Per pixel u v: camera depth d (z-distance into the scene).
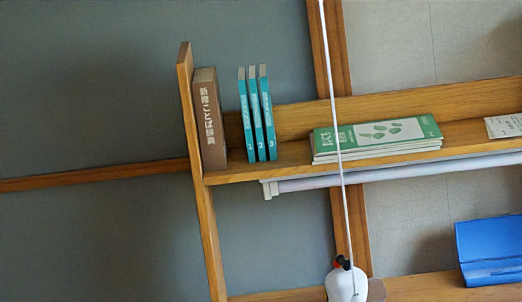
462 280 3.157
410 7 3.150
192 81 2.955
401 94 3.096
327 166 2.948
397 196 3.272
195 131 2.929
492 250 3.194
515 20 3.159
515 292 3.060
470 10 3.152
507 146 2.937
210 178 2.955
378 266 3.320
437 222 3.290
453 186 3.266
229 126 3.115
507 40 3.172
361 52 3.178
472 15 3.156
